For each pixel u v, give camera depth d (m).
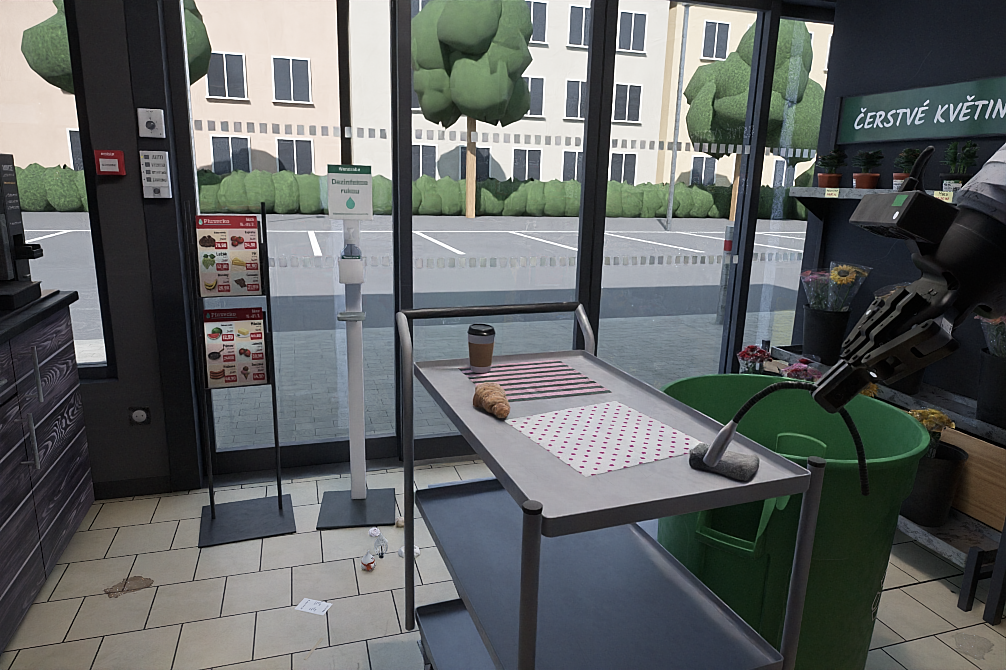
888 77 2.909
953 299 0.457
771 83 3.207
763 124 3.246
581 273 3.136
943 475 2.250
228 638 1.902
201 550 2.340
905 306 0.483
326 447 3.038
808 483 0.993
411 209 2.824
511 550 1.398
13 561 1.777
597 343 3.250
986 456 2.274
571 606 1.219
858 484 1.352
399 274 2.900
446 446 3.133
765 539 1.410
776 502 1.348
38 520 1.954
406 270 2.879
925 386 2.753
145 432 2.670
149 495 2.725
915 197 0.431
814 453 1.862
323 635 1.926
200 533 2.435
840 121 3.145
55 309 2.088
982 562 2.129
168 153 2.466
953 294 0.458
